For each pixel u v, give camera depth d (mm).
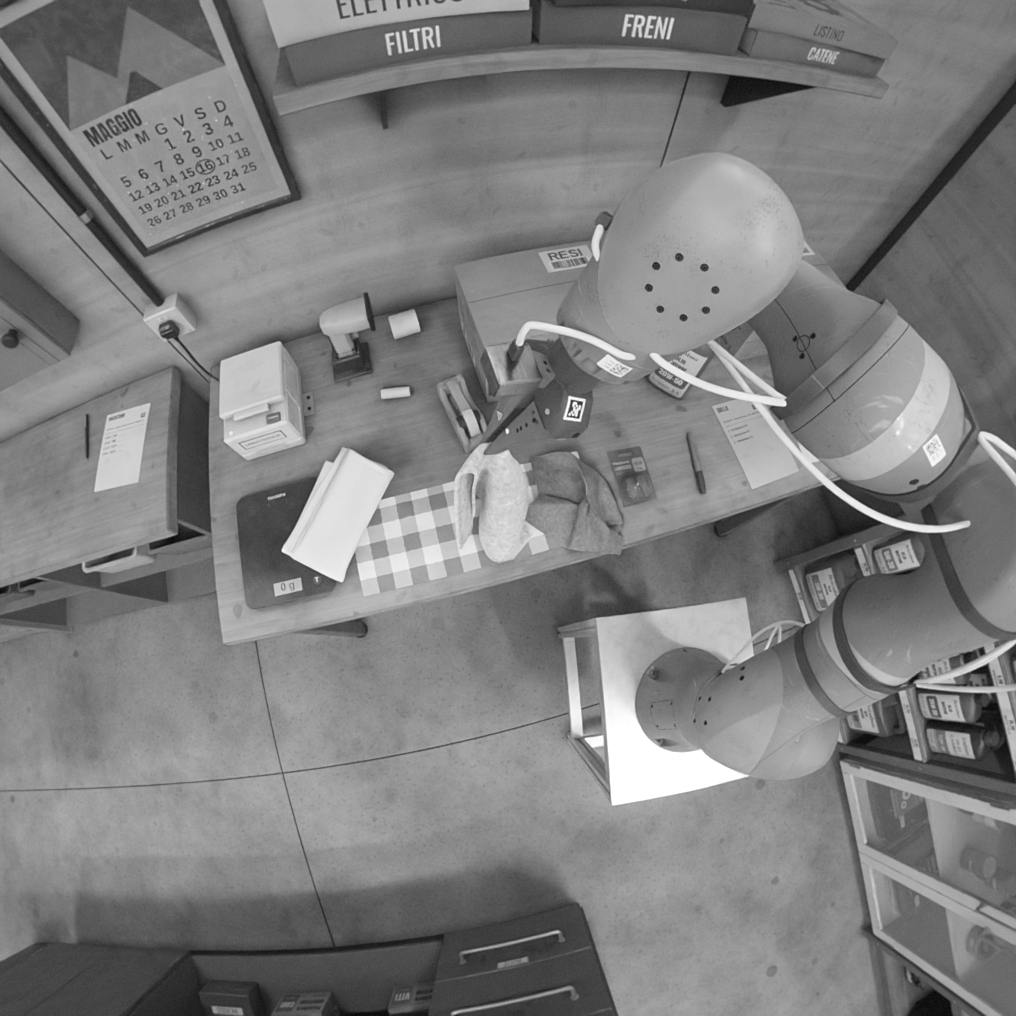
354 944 1235
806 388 289
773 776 510
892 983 988
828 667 431
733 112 674
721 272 241
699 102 651
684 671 827
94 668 1545
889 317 245
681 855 1345
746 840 1348
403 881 1329
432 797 1438
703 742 562
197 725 1495
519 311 794
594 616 1643
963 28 456
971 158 727
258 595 816
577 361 362
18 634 1445
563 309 355
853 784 1278
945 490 314
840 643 416
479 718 1531
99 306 714
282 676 1569
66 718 1465
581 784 1450
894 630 353
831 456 304
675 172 231
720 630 961
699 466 898
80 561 826
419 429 941
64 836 1289
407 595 836
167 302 766
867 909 1197
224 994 988
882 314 246
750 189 208
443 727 1521
